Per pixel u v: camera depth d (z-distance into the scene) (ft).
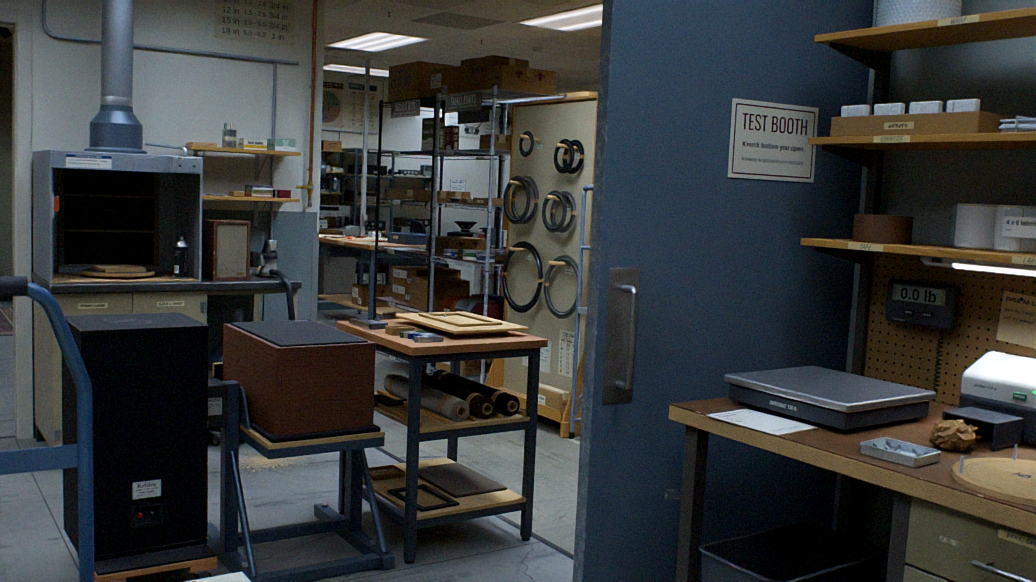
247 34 17.510
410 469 11.417
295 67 18.107
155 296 14.969
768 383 7.201
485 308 20.248
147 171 14.883
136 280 15.003
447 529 12.814
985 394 6.766
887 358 8.344
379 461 15.868
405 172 40.994
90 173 15.786
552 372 19.044
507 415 12.249
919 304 7.875
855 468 6.026
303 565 11.353
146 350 9.962
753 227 8.320
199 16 17.013
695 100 7.881
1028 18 6.499
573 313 18.192
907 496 5.825
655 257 7.864
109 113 15.183
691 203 7.976
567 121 18.476
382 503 12.112
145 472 10.088
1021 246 6.863
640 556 8.137
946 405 7.822
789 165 8.427
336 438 10.796
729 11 7.945
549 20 24.440
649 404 8.001
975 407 6.815
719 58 7.949
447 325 12.267
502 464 16.027
